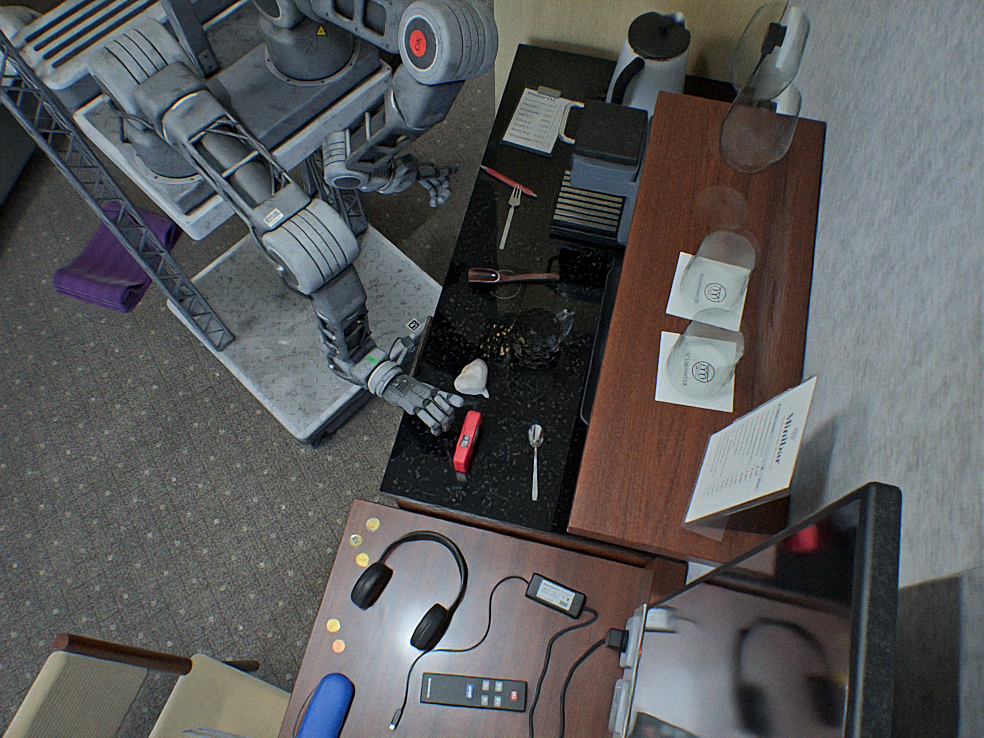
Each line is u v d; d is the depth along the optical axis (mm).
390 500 2178
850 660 312
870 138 811
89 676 1289
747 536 791
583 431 1359
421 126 1048
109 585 2084
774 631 410
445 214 2555
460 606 1348
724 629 510
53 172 2623
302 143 1281
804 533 399
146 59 1032
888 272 679
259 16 1212
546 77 1677
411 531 1399
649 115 1537
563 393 1387
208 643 2027
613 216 1477
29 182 2607
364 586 1290
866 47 898
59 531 2142
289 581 2090
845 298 779
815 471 754
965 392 500
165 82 1026
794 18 1370
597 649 1320
